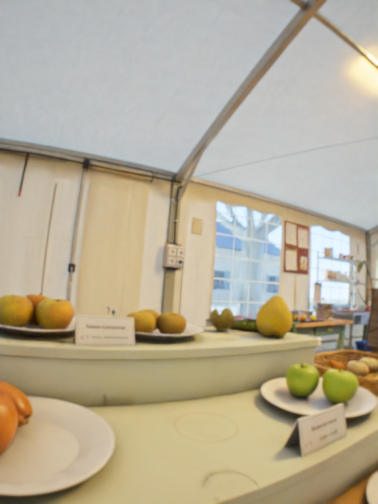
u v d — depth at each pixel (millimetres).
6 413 233
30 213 2462
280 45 1610
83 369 410
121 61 1805
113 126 2400
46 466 235
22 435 284
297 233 3831
